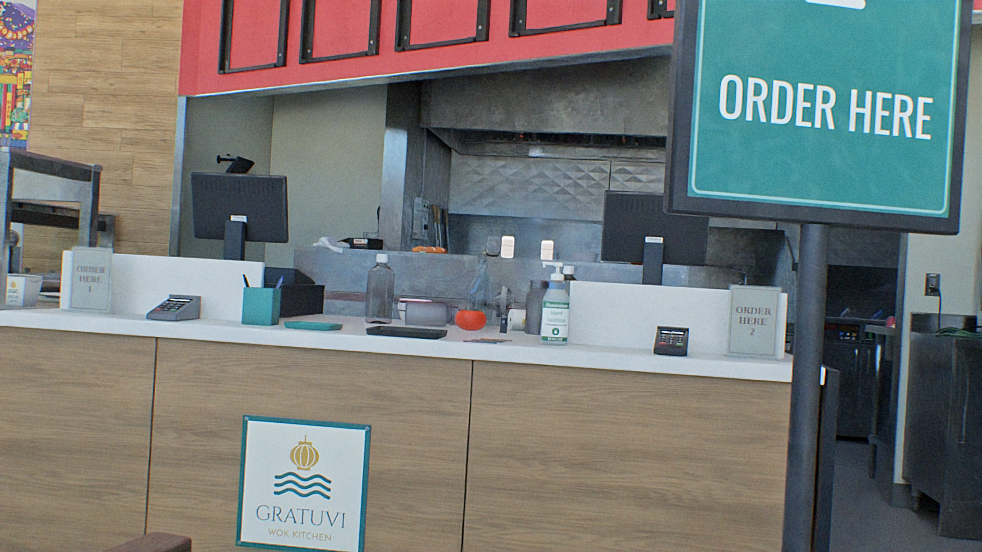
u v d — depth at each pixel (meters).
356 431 2.343
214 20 6.053
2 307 2.501
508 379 2.297
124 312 2.667
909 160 0.814
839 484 5.149
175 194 6.168
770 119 0.784
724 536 2.225
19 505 2.467
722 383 2.229
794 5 0.788
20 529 2.466
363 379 2.346
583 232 7.636
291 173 7.804
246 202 2.979
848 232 7.479
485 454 2.303
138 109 6.212
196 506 2.402
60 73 6.289
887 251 7.434
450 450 2.315
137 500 2.423
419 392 2.327
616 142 7.485
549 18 4.524
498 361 2.301
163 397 2.416
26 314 2.437
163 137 6.187
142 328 2.394
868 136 0.805
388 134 6.281
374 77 5.193
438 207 7.247
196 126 6.454
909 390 4.609
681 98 0.767
